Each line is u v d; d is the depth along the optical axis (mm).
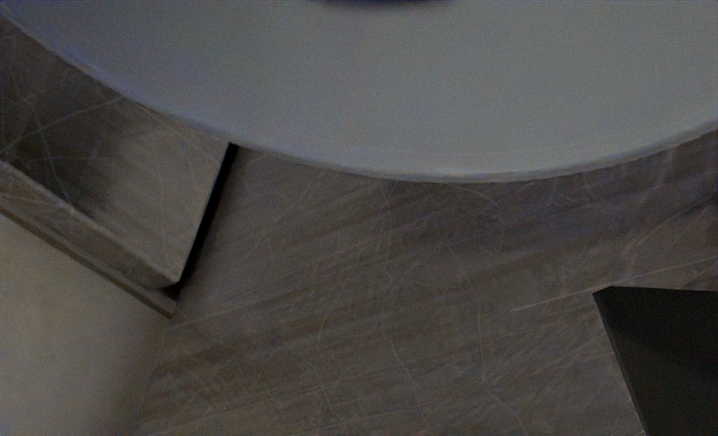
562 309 315
